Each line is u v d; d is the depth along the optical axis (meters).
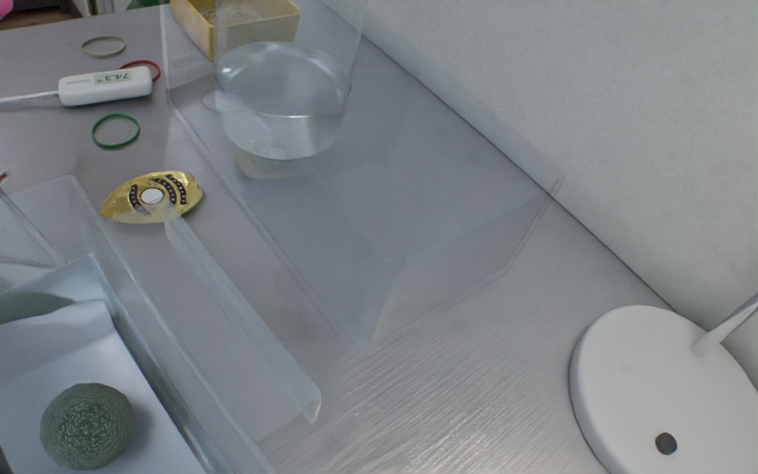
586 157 0.469
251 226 0.410
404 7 0.574
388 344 0.369
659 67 0.385
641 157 0.426
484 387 0.363
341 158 0.485
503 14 0.478
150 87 0.470
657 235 0.441
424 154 0.516
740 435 0.355
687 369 0.382
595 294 0.444
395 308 0.390
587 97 0.445
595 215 0.485
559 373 0.383
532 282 0.437
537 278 0.441
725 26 0.337
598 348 0.382
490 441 0.337
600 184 0.468
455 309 0.401
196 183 0.414
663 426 0.345
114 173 0.413
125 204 0.385
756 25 0.323
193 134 0.463
